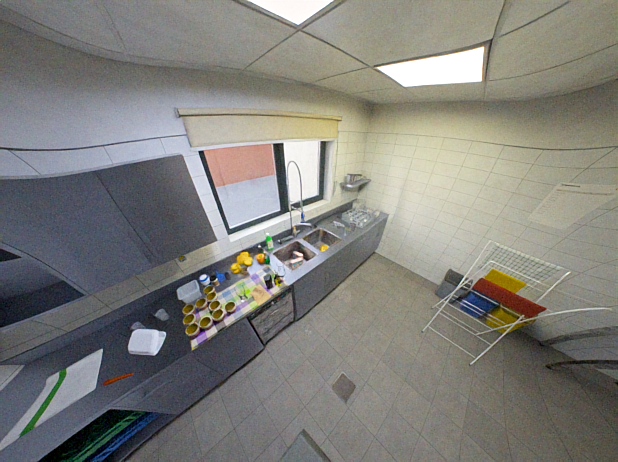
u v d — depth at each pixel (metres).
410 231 2.445
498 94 1.020
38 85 0.530
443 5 0.390
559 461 0.965
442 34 0.499
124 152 0.781
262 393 1.389
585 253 1.138
